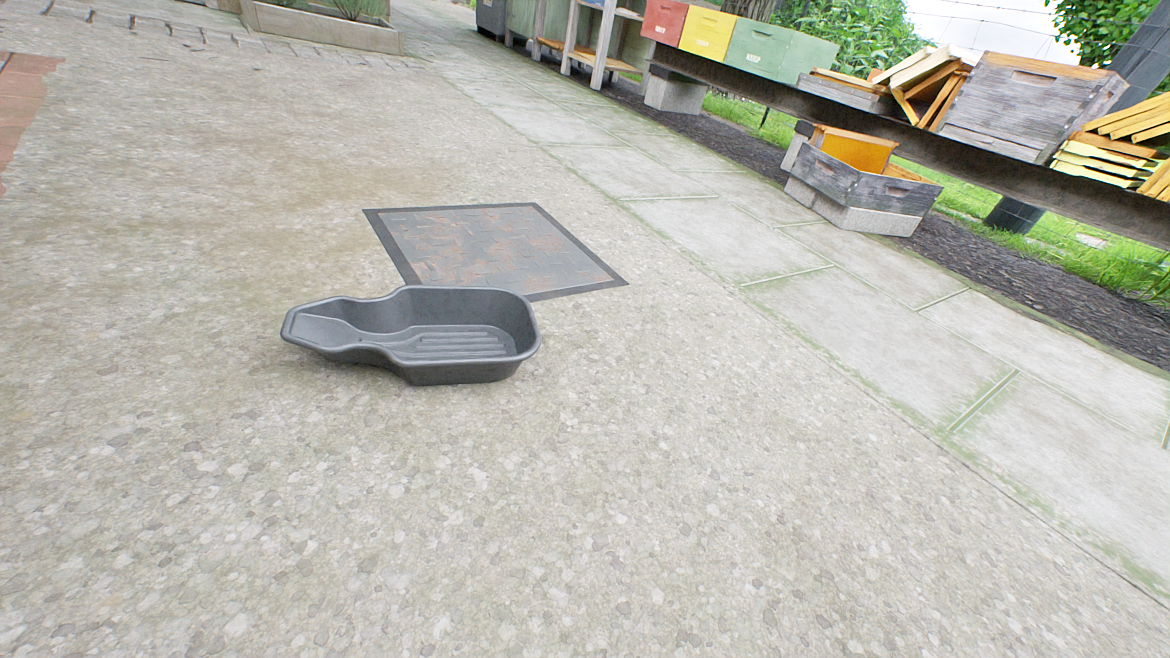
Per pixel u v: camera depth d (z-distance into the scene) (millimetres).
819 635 565
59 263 778
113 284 766
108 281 769
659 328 1036
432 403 717
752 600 580
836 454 835
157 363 662
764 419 868
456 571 528
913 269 1799
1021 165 1988
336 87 1982
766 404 905
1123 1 27930
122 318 714
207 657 425
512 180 1568
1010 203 2610
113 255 822
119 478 530
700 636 532
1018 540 769
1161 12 2131
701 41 2915
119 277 782
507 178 1573
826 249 1749
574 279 1121
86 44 1648
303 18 2506
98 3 2102
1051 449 1007
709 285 1268
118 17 2023
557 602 526
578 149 2066
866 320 1325
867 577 645
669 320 1073
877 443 887
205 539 498
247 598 465
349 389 701
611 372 876
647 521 637
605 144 2250
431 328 856
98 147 1108
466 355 820
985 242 2434
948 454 910
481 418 715
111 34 1804
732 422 841
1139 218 1774
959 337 1378
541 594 529
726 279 1321
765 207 2014
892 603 622
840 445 858
